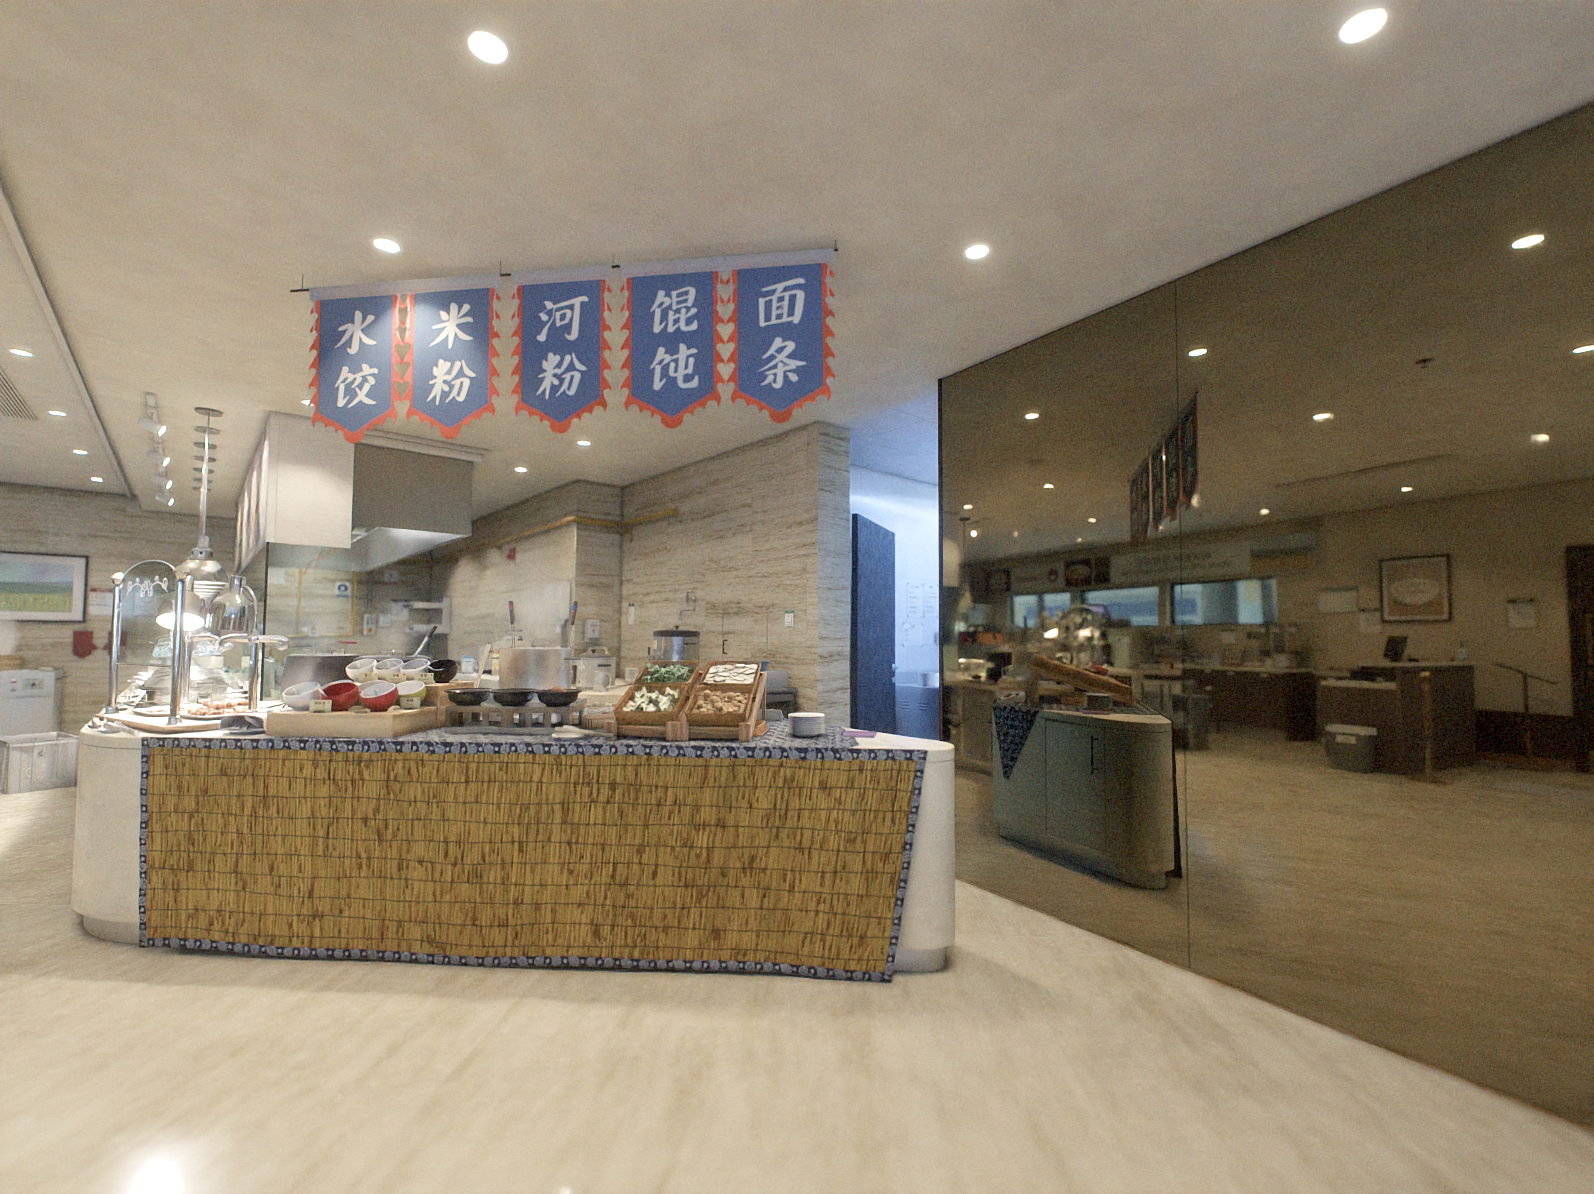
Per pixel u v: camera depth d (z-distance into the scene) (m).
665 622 5.930
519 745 2.683
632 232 2.444
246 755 2.753
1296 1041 2.159
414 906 2.654
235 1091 1.894
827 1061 2.043
